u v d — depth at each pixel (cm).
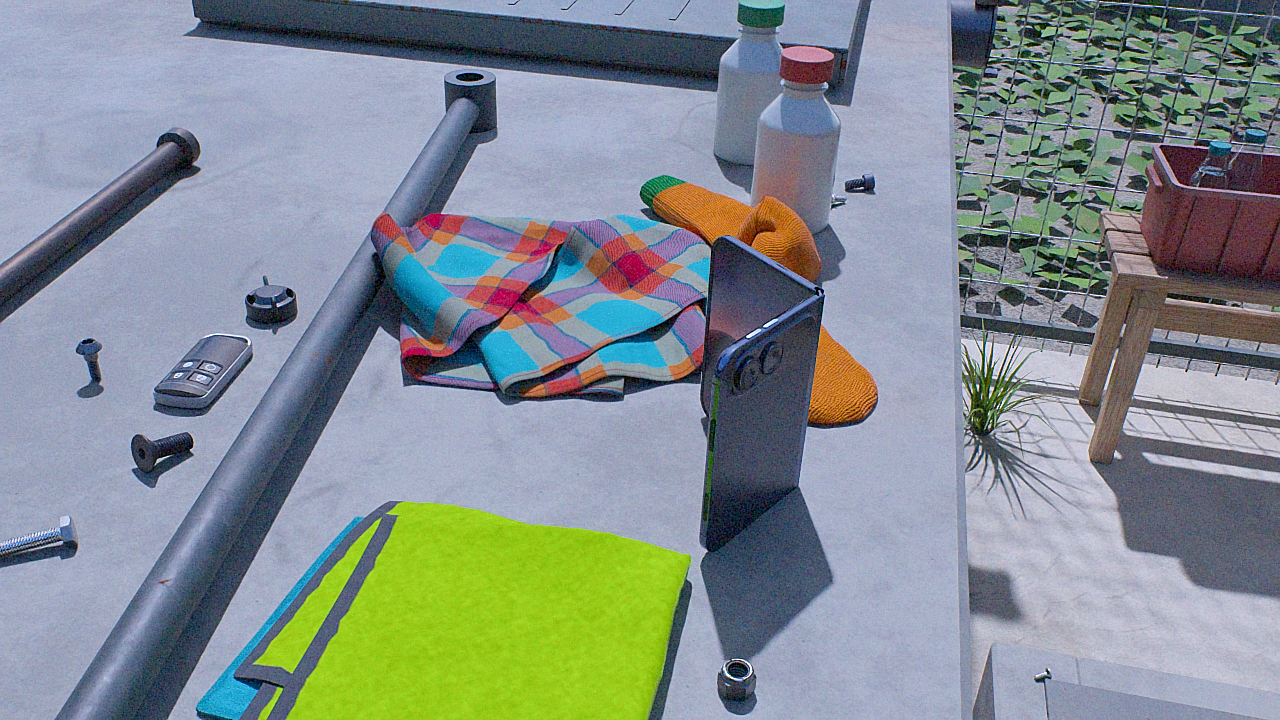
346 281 71.5
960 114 229.6
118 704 43.6
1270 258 200.9
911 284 81.0
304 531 56.7
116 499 58.3
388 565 53.1
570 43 118.2
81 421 63.9
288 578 53.8
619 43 117.1
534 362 68.5
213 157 96.3
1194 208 197.7
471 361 69.9
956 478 62.1
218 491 53.7
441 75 116.2
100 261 80.0
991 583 195.8
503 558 53.6
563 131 104.1
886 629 52.3
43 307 74.4
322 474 60.6
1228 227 199.2
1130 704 116.1
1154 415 241.2
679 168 97.6
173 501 58.3
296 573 54.2
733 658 48.8
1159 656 182.7
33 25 126.1
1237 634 187.4
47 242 77.4
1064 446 230.6
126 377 67.8
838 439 64.8
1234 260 202.4
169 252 81.5
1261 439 235.0
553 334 71.5
